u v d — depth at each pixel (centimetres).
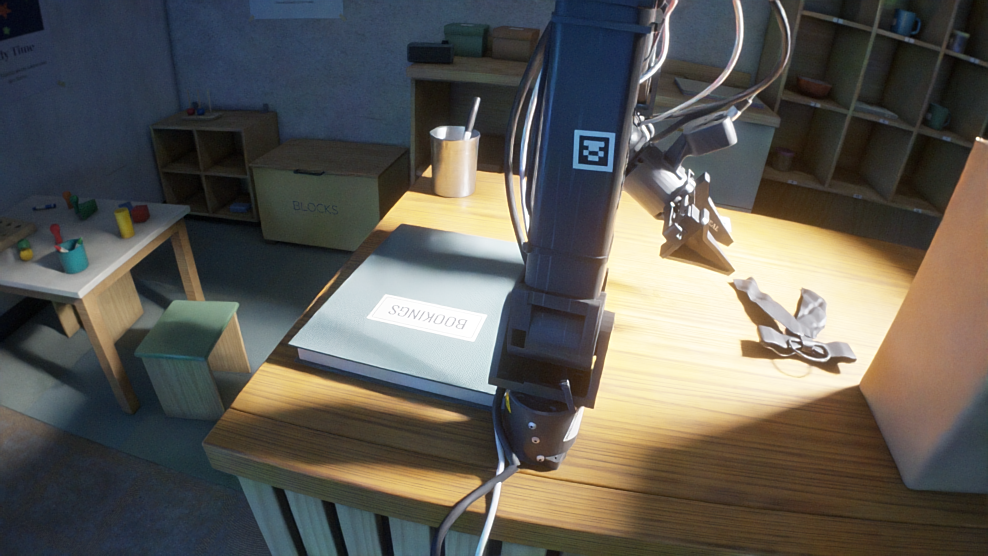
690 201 55.0
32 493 127.4
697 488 41.5
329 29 228.9
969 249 37.3
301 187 230.7
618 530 38.1
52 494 128.6
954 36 158.8
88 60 195.1
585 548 39.2
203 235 256.8
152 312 202.2
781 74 176.3
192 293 185.8
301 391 47.5
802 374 54.1
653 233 78.7
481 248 66.5
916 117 171.9
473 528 40.1
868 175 208.2
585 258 34.7
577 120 30.4
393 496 39.6
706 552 37.2
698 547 37.1
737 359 55.5
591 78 29.0
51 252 142.3
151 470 141.5
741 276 70.3
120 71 215.2
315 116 254.9
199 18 233.1
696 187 58.6
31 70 168.1
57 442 143.9
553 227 34.4
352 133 257.1
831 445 45.7
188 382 149.9
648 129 55.6
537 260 35.9
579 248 34.6
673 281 67.7
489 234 74.4
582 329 37.6
